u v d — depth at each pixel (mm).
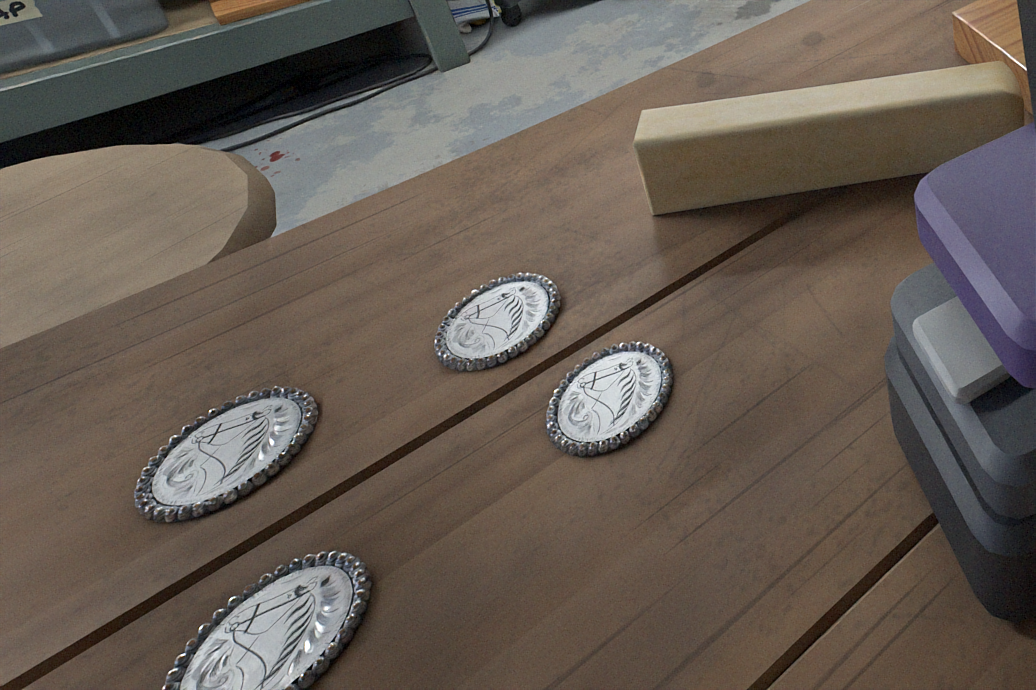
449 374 318
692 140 357
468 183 393
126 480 300
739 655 242
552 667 245
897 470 277
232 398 319
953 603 247
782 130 360
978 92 367
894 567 256
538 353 322
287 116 2161
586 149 406
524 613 256
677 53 2297
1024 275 219
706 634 247
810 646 244
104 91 1961
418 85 2240
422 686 246
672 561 262
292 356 330
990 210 237
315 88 2236
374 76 2277
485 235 368
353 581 266
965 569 246
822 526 266
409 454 296
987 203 239
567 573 262
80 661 262
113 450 309
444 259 360
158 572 277
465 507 281
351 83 2259
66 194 900
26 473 306
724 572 258
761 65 450
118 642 264
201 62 2026
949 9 482
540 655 247
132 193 896
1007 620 239
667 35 2365
